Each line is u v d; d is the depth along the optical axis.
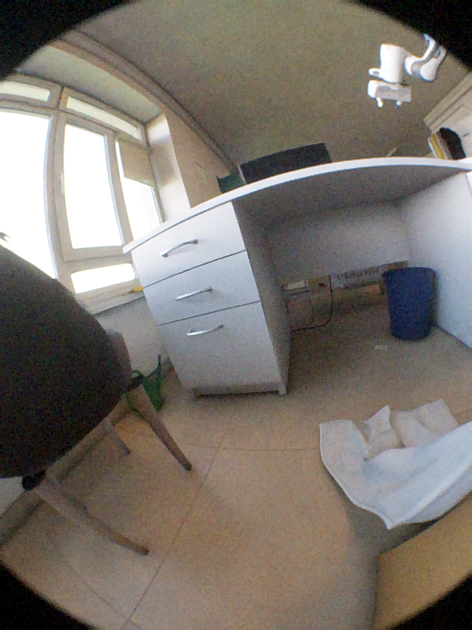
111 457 0.547
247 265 0.572
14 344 0.122
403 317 0.719
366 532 0.181
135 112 0.985
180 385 1.024
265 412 0.657
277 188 0.495
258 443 0.527
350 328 1.078
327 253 1.032
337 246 1.001
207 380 0.768
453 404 0.331
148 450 0.578
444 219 0.469
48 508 0.247
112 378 0.278
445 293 0.610
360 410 0.510
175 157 1.317
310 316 1.505
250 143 2.611
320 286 1.392
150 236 0.610
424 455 0.163
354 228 0.935
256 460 0.467
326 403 0.600
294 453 0.454
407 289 0.656
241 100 1.467
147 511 0.331
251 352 0.669
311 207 0.810
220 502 0.355
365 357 0.759
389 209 0.826
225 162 2.909
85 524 0.144
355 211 0.898
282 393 0.719
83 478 0.428
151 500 0.369
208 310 0.658
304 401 0.648
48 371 0.160
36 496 0.256
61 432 0.161
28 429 0.120
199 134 1.902
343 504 0.266
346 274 1.308
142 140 1.223
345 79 0.940
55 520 0.213
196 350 0.730
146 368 1.076
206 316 0.668
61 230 0.648
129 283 1.115
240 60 0.768
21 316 0.132
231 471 0.447
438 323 0.707
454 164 0.237
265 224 1.013
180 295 0.668
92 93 0.505
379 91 0.258
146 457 0.543
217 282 0.616
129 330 1.011
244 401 0.754
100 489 0.391
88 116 0.600
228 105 1.533
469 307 0.448
